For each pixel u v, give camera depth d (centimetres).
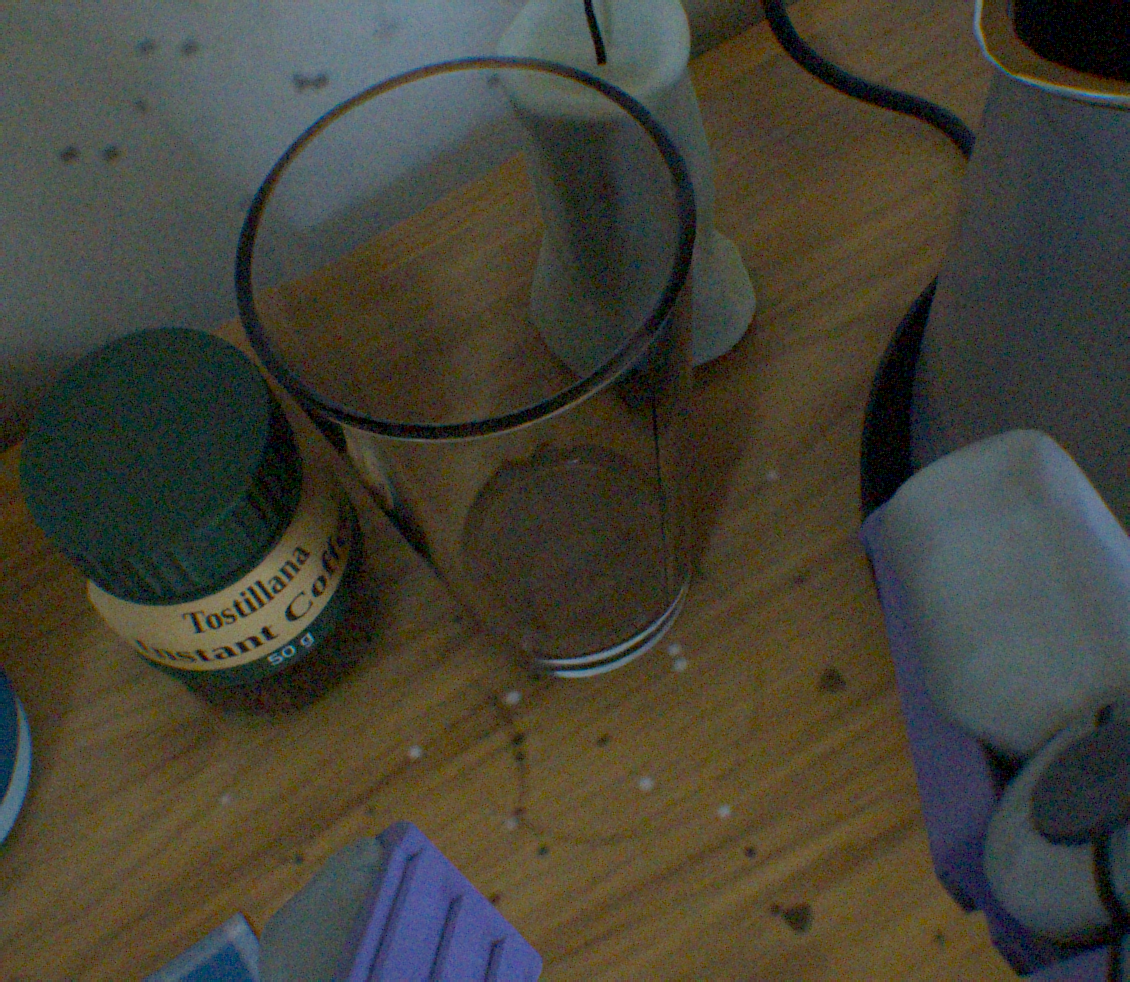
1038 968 7.2
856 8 52.3
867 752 41.1
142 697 44.7
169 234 49.2
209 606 37.8
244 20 44.6
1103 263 27.0
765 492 44.8
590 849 41.0
